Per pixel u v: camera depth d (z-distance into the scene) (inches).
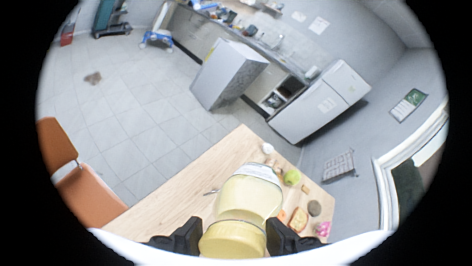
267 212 3.70
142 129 44.11
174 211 11.97
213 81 60.93
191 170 17.06
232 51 51.68
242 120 77.83
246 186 4.83
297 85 91.87
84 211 8.32
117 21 66.97
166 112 55.15
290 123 79.15
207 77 62.49
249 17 86.00
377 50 58.18
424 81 24.66
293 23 76.29
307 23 72.46
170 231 9.76
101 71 46.78
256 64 57.06
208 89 63.87
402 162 23.94
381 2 30.71
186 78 78.20
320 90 64.91
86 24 45.39
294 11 72.06
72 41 39.51
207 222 12.71
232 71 53.99
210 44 83.54
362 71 68.86
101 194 13.56
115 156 32.19
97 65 46.81
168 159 42.35
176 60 86.07
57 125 7.98
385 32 49.38
